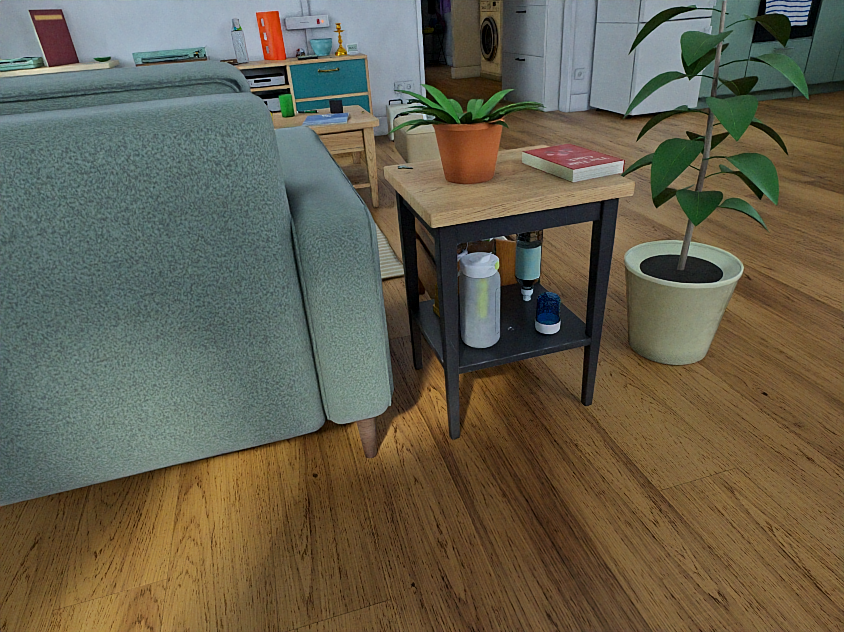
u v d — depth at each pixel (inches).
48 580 40.57
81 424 37.96
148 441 40.08
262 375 40.46
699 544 39.78
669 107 172.86
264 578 39.59
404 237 53.22
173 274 35.24
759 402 52.82
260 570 40.18
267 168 34.29
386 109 164.96
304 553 41.21
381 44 165.06
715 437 49.09
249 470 49.15
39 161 30.49
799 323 64.50
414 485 46.39
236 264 36.17
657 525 41.42
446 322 44.57
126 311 35.42
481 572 38.92
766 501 42.70
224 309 37.33
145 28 147.13
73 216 32.09
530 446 49.57
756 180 46.77
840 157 122.61
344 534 42.48
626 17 164.45
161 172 32.43
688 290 53.09
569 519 42.39
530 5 187.94
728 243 85.70
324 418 44.51
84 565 41.51
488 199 41.07
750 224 91.88
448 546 40.96
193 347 37.97
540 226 43.28
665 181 48.63
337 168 47.08
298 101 150.21
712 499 43.19
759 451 47.29
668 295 54.22
